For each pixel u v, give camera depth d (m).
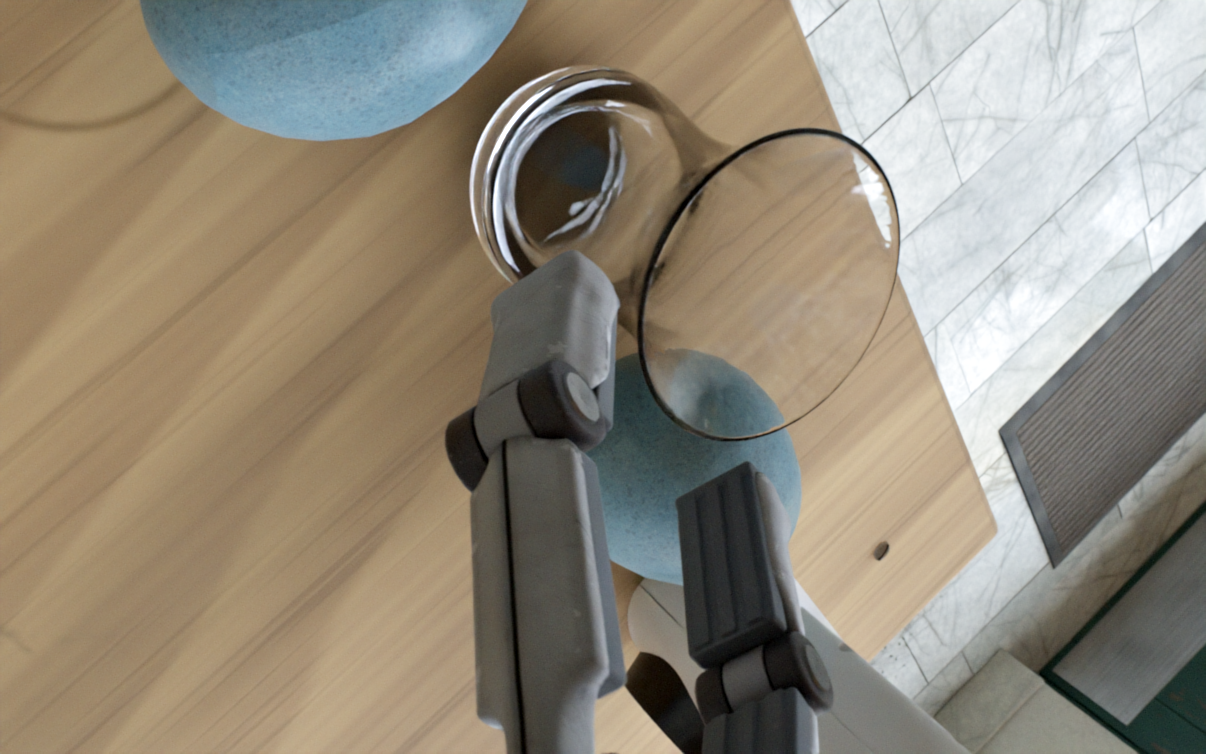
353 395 0.270
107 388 0.239
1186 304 1.958
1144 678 2.125
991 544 1.971
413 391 0.278
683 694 0.309
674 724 0.308
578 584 0.114
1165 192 1.805
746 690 0.157
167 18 0.178
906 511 0.406
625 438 0.265
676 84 0.281
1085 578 2.187
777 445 0.278
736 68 0.288
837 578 0.401
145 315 0.237
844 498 0.384
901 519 0.406
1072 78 1.577
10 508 0.239
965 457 0.411
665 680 0.313
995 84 1.504
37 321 0.226
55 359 0.231
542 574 0.116
